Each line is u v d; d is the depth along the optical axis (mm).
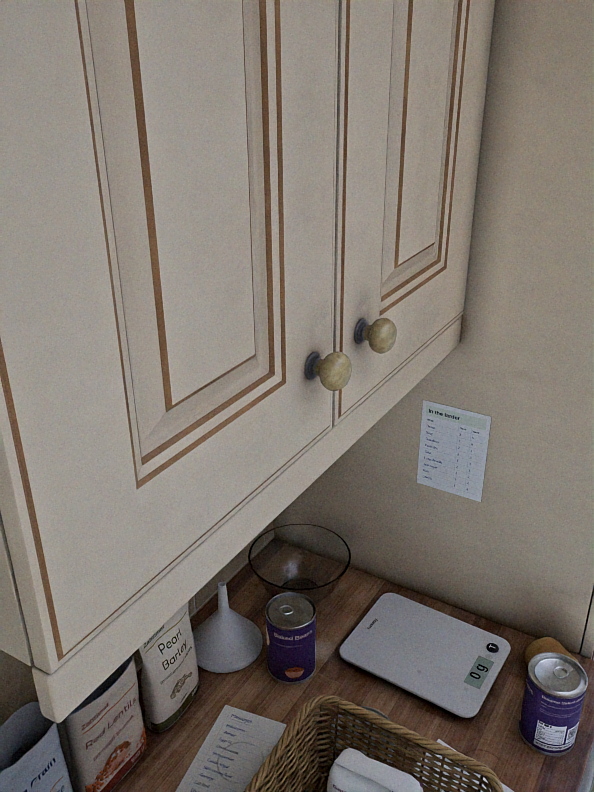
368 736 998
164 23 435
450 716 1068
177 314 505
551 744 1003
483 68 884
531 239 960
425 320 915
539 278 974
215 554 626
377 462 1231
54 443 435
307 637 1090
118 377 469
